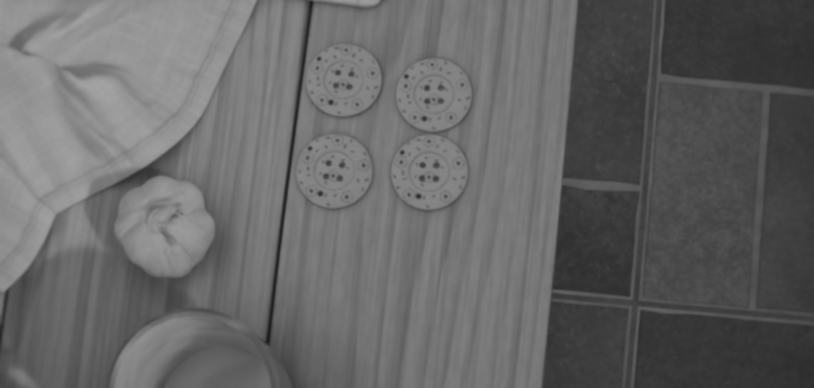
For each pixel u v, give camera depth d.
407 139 0.907
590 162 1.677
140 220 0.864
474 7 0.921
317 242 0.898
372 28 0.922
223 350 0.882
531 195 0.897
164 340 0.833
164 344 0.840
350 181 0.901
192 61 0.923
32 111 0.911
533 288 0.886
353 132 0.910
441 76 0.911
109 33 0.927
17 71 0.904
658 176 1.670
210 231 0.875
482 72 0.913
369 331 0.886
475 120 0.907
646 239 1.658
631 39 1.702
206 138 0.914
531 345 0.879
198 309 0.799
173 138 0.907
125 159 0.902
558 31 0.916
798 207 1.654
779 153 1.668
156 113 0.909
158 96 0.918
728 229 1.654
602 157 1.677
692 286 1.644
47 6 0.933
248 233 0.901
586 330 1.640
